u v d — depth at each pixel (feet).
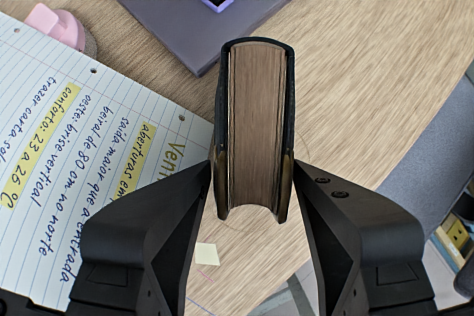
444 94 0.847
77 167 0.544
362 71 0.852
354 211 0.271
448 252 3.030
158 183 0.356
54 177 0.503
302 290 2.374
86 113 0.612
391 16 0.860
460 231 3.045
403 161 1.748
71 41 0.689
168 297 0.331
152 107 0.738
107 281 0.224
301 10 0.862
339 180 0.358
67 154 0.542
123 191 0.586
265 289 0.826
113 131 0.636
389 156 0.839
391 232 0.233
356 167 0.839
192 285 0.828
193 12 0.794
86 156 0.568
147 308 0.234
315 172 0.395
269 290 0.826
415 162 1.746
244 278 0.828
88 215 0.515
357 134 0.843
